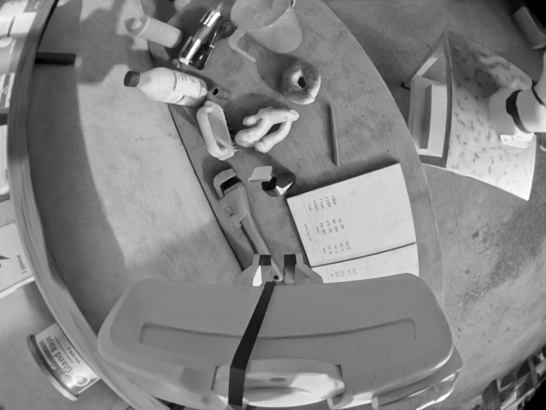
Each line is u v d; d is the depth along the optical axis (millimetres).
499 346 720
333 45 351
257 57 426
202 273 493
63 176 267
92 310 241
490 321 830
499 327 757
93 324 230
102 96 376
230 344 82
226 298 109
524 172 264
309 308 98
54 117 256
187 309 100
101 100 372
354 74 356
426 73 806
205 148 552
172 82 385
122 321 83
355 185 412
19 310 120
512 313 674
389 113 351
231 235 592
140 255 371
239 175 531
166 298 107
